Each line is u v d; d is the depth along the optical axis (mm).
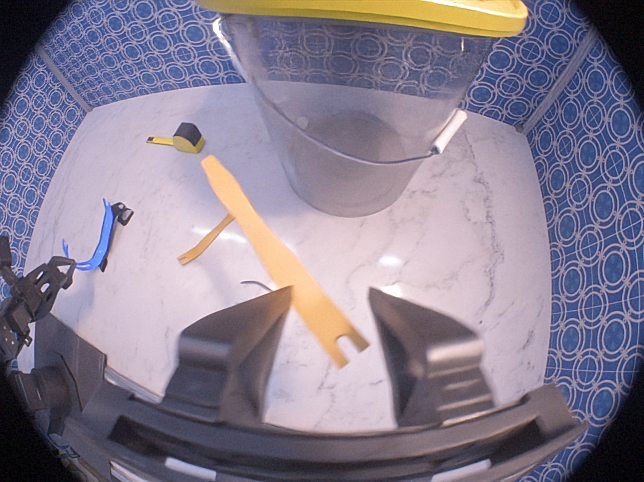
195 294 425
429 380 63
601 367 194
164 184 501
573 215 348
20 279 169
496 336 379
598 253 268
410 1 86
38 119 414
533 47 295
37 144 446
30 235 482
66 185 535
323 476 55
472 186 472
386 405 356
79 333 396
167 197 490
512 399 334
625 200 200
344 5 93
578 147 320
